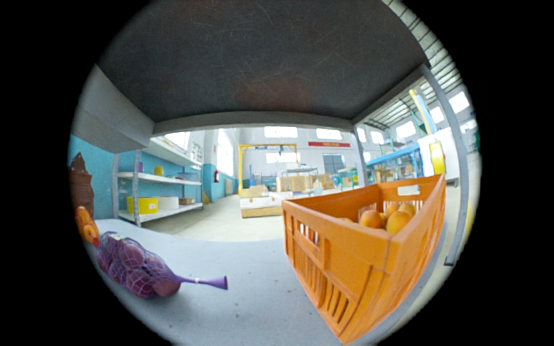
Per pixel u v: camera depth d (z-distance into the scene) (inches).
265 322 3.16
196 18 3.64
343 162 523.02
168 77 9.25
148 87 8.85
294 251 9.86
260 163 449.44
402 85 9.64
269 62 11.23
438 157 18.17
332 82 14.26
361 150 23.91
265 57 10.45
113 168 12.61
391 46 4.91
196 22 4.10
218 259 11.47
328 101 18.98
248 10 4.40
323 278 4.35
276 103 19.66
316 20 5.40
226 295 5.60
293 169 125.94
